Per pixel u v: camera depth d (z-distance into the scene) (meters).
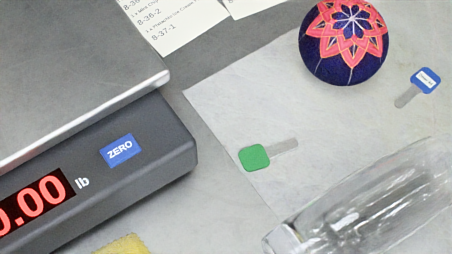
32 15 0.794
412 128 0.818
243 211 0.784
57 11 0.795
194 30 0.871
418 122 0.821
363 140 0.813
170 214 0.784
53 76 0.764
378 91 0.837
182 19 0.877
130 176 0.745
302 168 0.801
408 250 0.764
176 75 0.848
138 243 0.758
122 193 0.749
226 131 0.819
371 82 0.841
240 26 0.873
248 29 0.871
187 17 0.878
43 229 0.725
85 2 0.799
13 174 0.746
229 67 0.850
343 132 0.817
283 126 0.821
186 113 0.829
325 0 0.804
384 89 0.837
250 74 0.846
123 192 0.749
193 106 0.831
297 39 0.864
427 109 0.827
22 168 0.749
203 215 0.783
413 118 0.823
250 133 0.818
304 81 0.842
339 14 0.784
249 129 0.820
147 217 0.782
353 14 0.784
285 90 0.838
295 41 0.863
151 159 0.751
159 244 0.771
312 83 0.841
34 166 0.750
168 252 0.767
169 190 0.794
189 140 0.760
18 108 0.750
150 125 0.766
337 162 0.803
